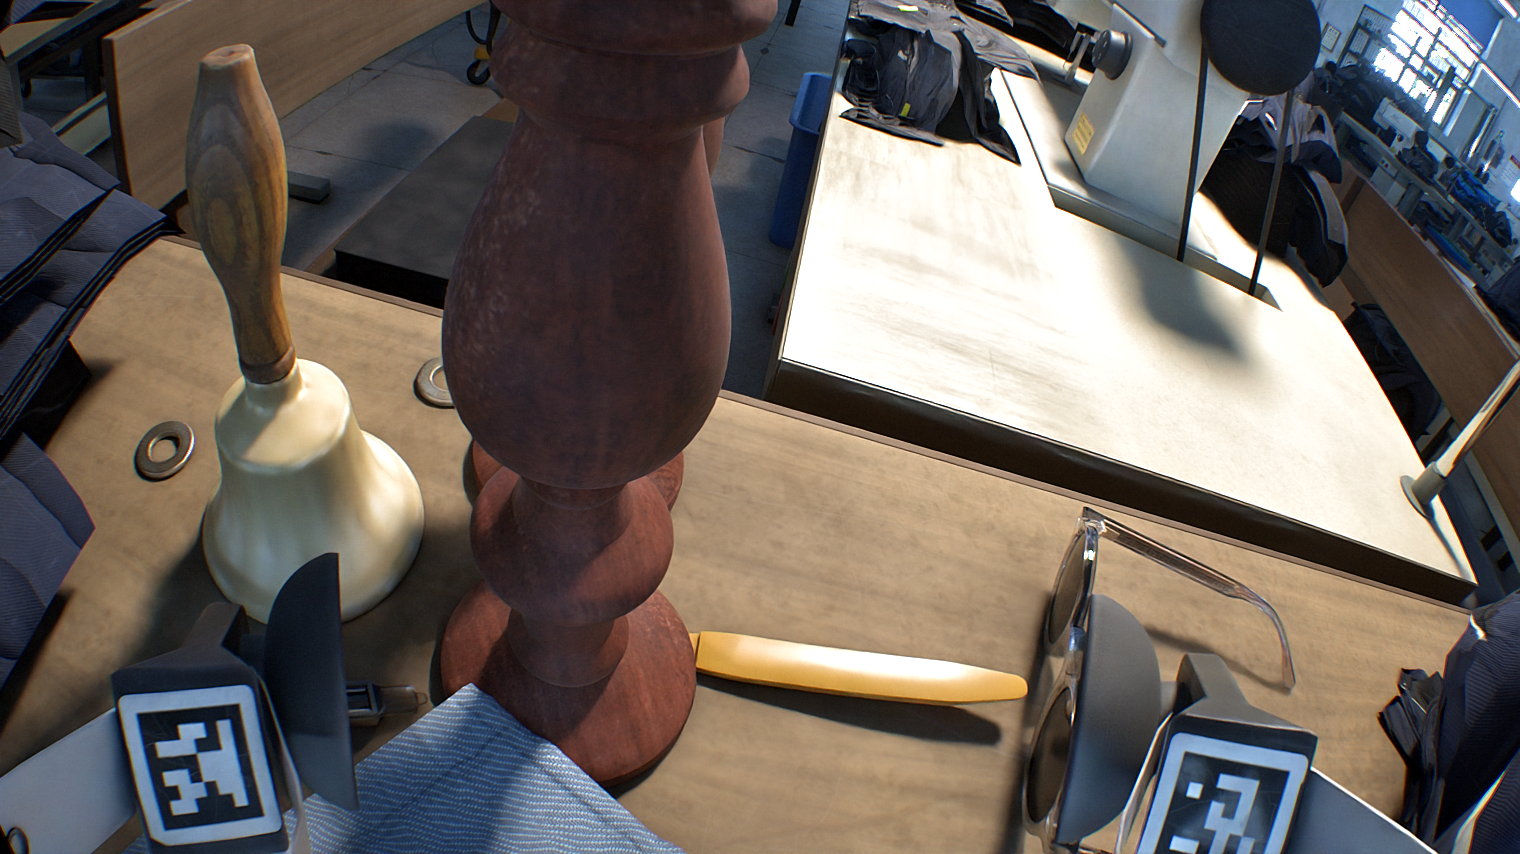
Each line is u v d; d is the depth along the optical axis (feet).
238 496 0.596
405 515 0.751
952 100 1.926
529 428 0.365
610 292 0.334
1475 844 0.561
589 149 0.302
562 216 0.316
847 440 1.058
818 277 1.317
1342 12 22.368
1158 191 2.036
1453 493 3.481
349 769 0.277
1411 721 0.943
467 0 2.698
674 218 0.336
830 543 0.927
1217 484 1.239
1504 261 11.422
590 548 0.506
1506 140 23.157
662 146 0.314
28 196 0.466
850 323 1.248
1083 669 0.423
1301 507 1.277
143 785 0.181
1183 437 1.307
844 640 0.836
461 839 0.558
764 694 0.765
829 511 0.961
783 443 1.021
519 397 0.355
